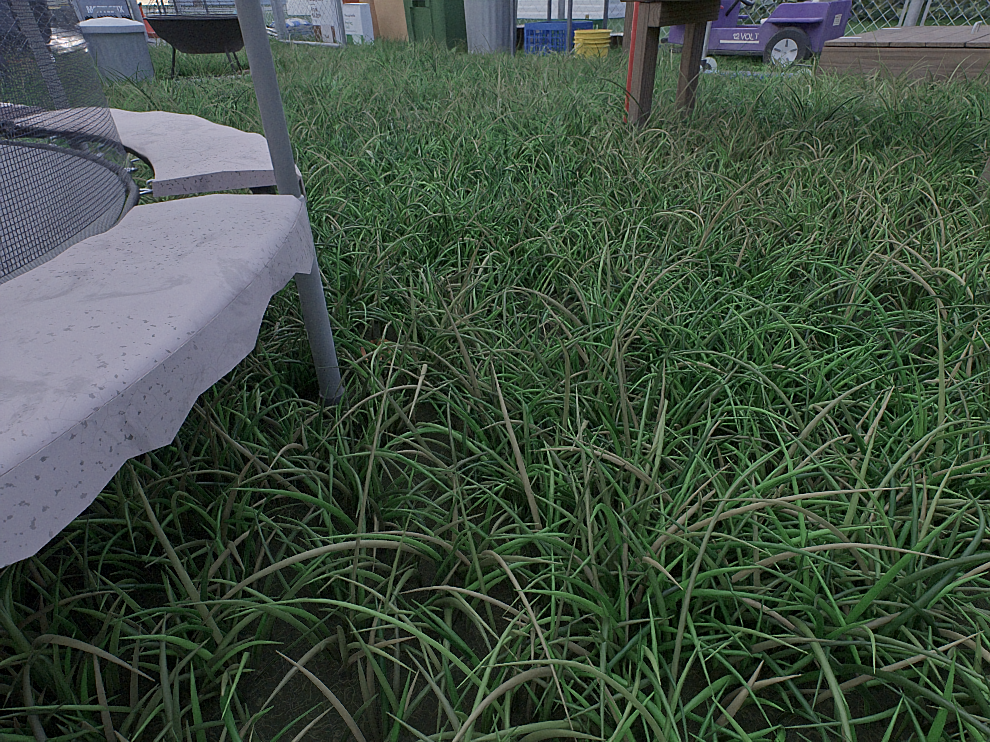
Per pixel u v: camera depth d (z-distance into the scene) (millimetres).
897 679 372
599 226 1166
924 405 588
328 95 2592
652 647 411
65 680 425
